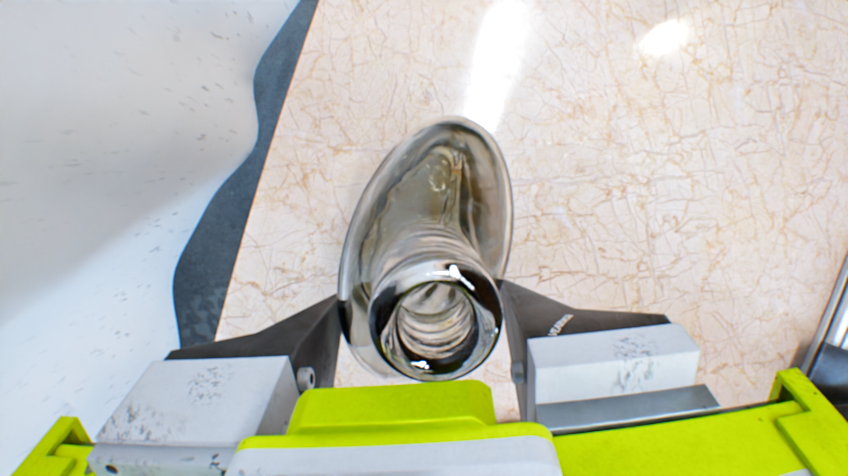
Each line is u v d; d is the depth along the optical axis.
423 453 0.070
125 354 0.243
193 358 0.119
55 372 0.186
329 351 0.149
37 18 0.107
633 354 0.100
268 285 0.303
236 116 0.254
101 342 0.222
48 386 0.180
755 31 0.291
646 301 0.313
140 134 0.165
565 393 0.102
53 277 0.166
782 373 0.098
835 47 0.293
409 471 0.067
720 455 0.084
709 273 0.312
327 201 0.297
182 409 0.097
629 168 0.300
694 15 0.288
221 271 1.007
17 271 0.141
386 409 0.077
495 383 0.317
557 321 0.120
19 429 0.160
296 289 0.304
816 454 0.077
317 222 0.299
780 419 0.087
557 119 0.295
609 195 0.302
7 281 0.138
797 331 0.321
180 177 0.225
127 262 0.226
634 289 0.311
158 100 0.172
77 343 0.203
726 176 0.303
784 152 0.302
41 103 0.112
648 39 0.290
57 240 0.157
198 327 1.022
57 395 0.186
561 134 0.296
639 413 0.096
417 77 0.289
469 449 0.070
